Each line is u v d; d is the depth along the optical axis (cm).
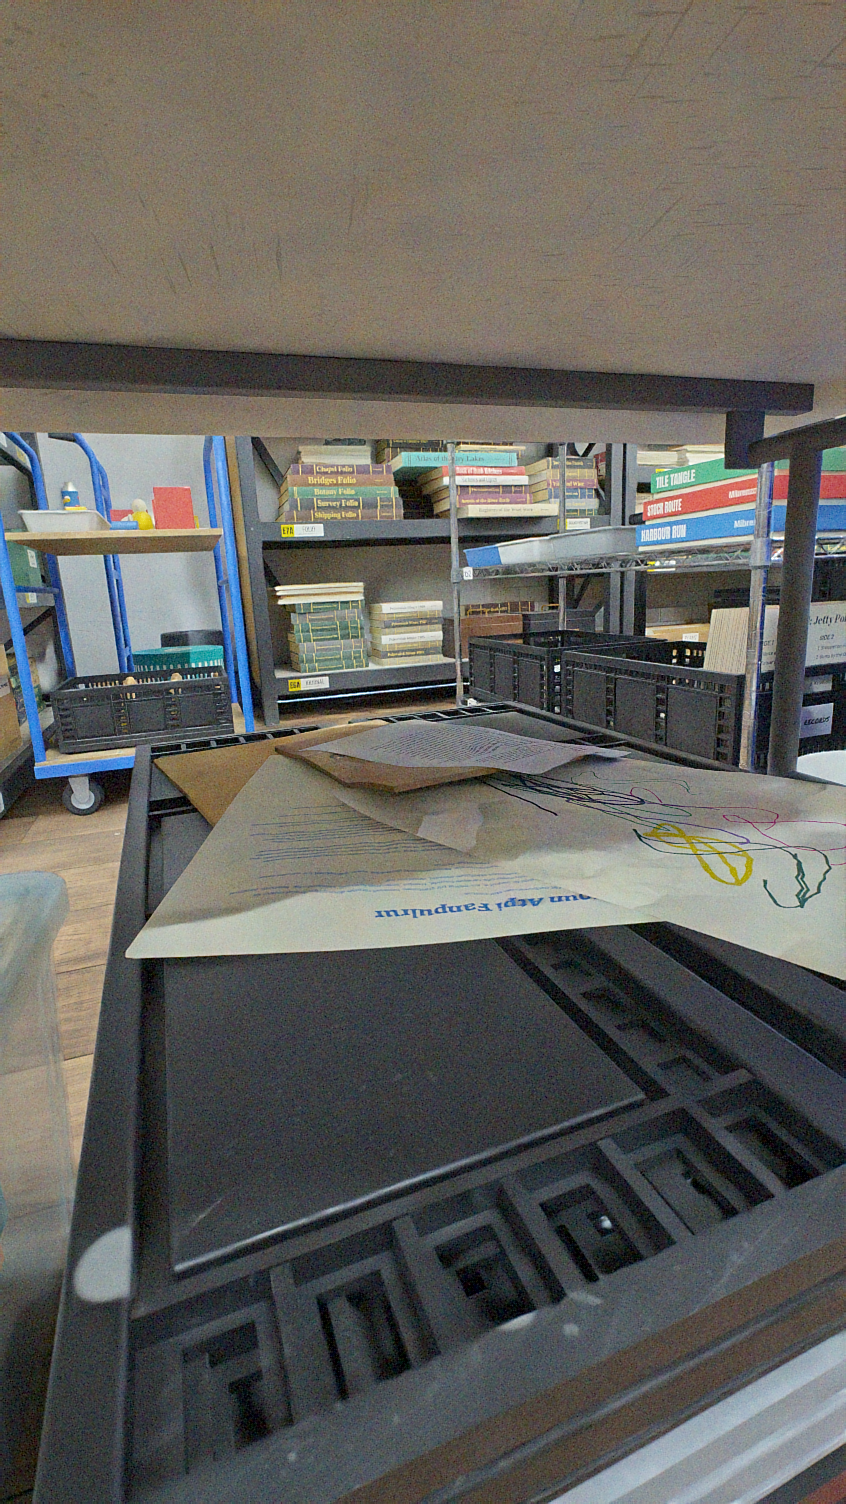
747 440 62.8
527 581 380.8
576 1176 16.0
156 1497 10.1
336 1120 17.2
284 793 43.4
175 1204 15.0
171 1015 21.8
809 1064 17.9
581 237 33.7
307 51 21.2
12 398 53.1
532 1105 17.3
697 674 129.1
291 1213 14.7
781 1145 16.8
